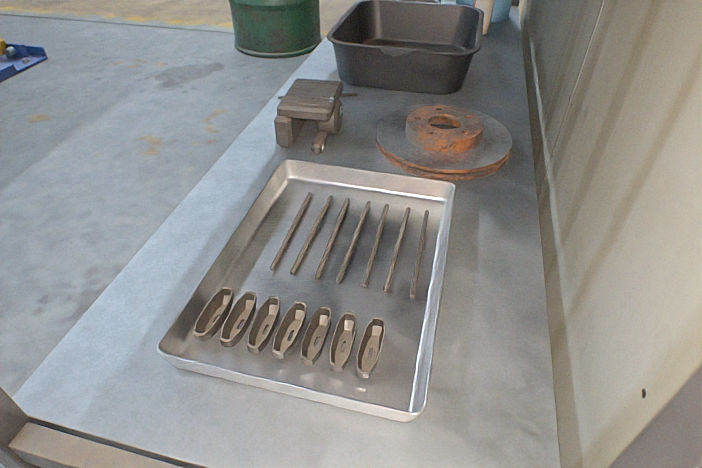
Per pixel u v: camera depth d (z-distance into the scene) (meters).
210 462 0.480
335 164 0.913
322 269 0.681
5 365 0.782
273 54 1.843
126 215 1.092
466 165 0.867
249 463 0.479
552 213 0.834
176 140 1.360
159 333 0.604
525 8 1.814
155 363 0.569
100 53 1.902
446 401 0.532
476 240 0.743
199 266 0.697
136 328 0.609
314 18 1.854
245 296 0.622
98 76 1.720
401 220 0.775
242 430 0.506
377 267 0.691
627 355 0.443
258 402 0.531
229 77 1.712
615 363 0.466
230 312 0.595
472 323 0.617
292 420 0.515
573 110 0.806
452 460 0.482
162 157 1.288
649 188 0.456
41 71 1.759
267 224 0.766
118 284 0.669
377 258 0.706
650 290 0.419
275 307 0.619
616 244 0.516
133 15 2.304
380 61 1.124
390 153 0.903
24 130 1.406
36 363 0.786
